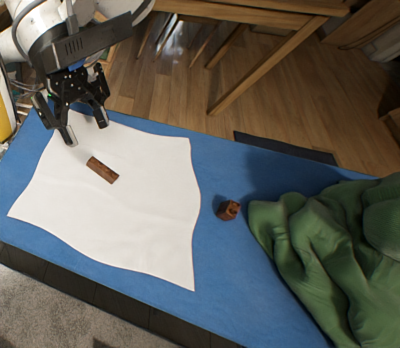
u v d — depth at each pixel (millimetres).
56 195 325
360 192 248
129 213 306
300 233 248
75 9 226
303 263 246
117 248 280
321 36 2143
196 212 305
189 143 373
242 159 355
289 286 247
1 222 304
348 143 1437
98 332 219
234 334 232
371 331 195
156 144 374
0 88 313
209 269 267
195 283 259
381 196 226
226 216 290
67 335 219
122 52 2087
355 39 2003
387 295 198
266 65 1199
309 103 1652
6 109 349
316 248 240
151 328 921
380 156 1377
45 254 280
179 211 308
